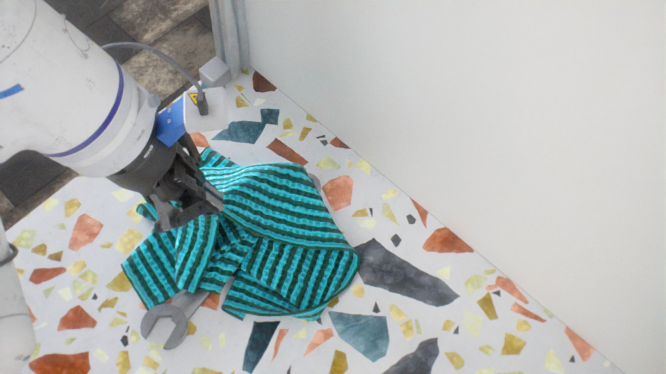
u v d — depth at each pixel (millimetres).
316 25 954
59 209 1044
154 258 998
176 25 2191
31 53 667
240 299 969
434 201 1008
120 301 982
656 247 757
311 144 1089
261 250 993
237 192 973
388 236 1021
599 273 848
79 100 712
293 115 1112
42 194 1940
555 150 777
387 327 963
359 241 1018
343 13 897
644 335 858
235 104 1121
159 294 982
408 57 859
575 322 942
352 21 894
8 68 658
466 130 864
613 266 823
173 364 943
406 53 857
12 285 662
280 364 942
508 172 855
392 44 865
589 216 801
